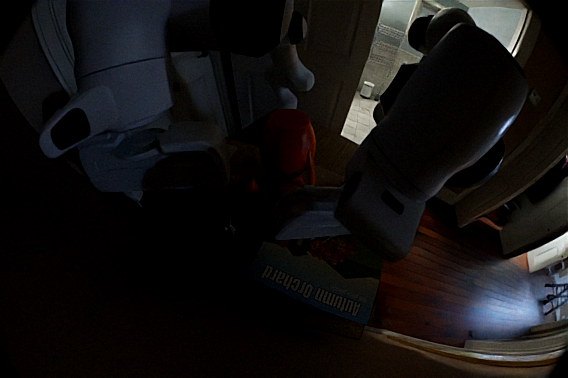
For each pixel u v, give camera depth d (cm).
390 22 136.2
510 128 44.9
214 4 6.6
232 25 8.3
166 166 14.7
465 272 95.6
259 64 94.2
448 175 8.4
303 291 30.4
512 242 86.5
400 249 9.0
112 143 10.6
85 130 5.9
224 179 17.8
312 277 31.9
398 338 47.9
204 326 14.8
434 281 95.2
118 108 7.1
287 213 15.7
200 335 12.4
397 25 134.7
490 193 82.8
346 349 25.8
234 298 38.6
